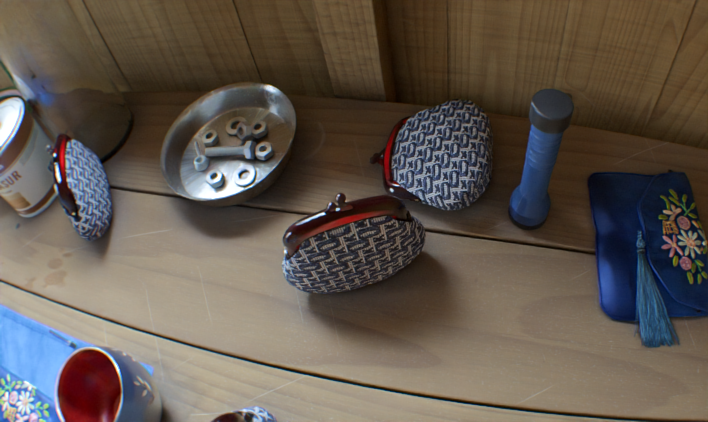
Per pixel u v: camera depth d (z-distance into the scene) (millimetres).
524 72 547
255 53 579
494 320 443
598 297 450
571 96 563
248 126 515
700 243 458
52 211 511
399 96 615
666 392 405
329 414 408
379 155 517
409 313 448
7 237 496
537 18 477
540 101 358
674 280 439
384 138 536
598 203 487
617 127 591
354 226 387
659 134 586
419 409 409
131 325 445
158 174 527
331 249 393
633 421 396
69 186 423
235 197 472
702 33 440
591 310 444
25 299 456
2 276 470
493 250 474
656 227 462
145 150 545
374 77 535
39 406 387
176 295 459
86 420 367
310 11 512
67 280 467
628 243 460
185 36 559
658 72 501
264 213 498
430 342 436
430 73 572
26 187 472
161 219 499
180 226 495
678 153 522
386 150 509
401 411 408
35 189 486
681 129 569
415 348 433
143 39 568
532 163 408
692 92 513
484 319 444
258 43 563
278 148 520
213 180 493
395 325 443
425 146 485
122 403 331
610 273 451
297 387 418
